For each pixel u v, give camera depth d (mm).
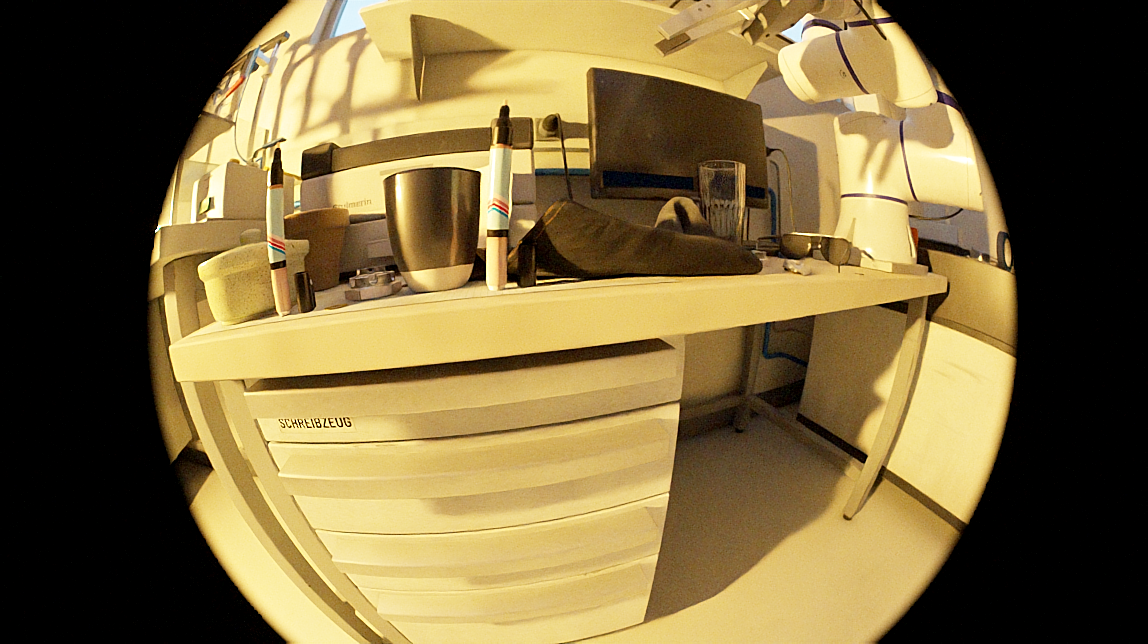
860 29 161
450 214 224
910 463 595
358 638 323
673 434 315
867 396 806
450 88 736
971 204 220
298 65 535
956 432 436
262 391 170
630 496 322
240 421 195
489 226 217
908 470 597
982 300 354
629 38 700
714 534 760
